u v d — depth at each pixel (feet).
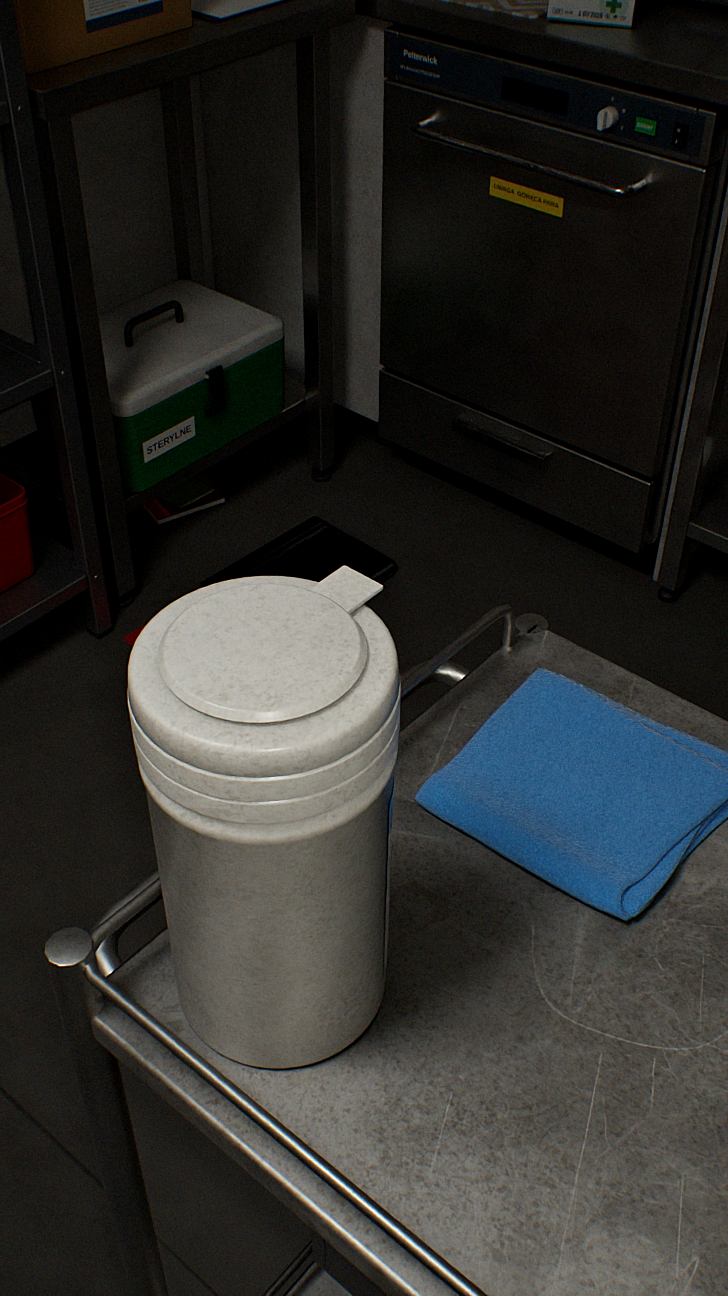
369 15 6.810
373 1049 2.242
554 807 2.624
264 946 1.978
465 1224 2.011
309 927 1.964
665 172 6.163
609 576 7.820
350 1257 2.015
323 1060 2.225
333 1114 2.149
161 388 7.145
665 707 2.898
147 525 8.186
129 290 8.329
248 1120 2.140
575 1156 2.097
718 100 5.801
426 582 7.763
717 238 6.409
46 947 2.200
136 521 8.218
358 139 7.423
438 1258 1.830
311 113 7.013
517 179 6.730
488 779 2.678
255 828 1.800
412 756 2.777
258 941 1.970
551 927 2.440
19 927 5.834
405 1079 2.199
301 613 1.881
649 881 2.486
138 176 7.984
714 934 2.430
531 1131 2.129
